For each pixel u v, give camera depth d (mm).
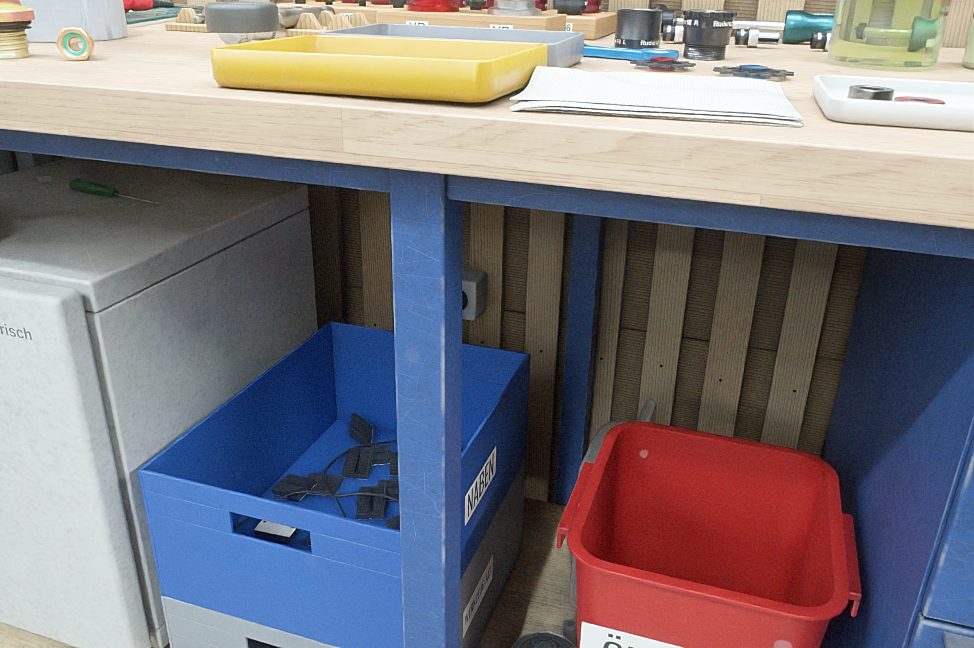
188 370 978
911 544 592
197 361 992
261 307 1109
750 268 1148
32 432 856
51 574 945
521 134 458
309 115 496
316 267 1385
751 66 643
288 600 821
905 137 432
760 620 669
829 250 1104
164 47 769
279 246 1129
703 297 1205
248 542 807
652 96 484
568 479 1308
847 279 1129
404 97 496
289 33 891
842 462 963
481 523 968
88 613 951
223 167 590
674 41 915
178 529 833
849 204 416
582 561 701
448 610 694
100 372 853
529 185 521
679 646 711
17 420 857
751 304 1167
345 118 489
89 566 915
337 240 1350
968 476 497
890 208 411
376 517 1008
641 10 827
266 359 1140
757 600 660
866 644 685
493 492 1001
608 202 508
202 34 904
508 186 525
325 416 1188
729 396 1232
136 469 915
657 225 1186
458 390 630
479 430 902
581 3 945
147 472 815
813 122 467
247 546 809
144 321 892
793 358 1178
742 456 880
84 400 825
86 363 820
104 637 959
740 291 1165
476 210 1249
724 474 894
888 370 776
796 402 1202
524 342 1328
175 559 853
